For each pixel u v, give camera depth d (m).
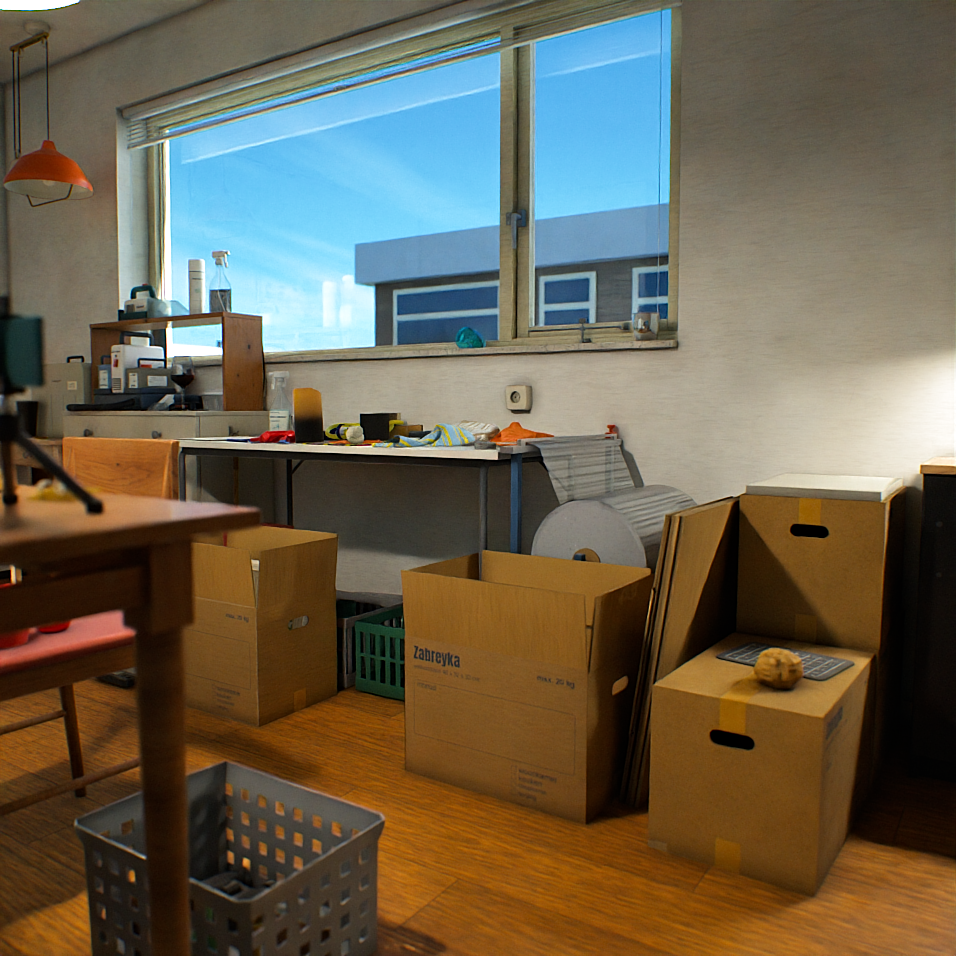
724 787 1.583
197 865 1.504
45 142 3.833
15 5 1.393
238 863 1.535
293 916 1.188
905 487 2.253
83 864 1.599
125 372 3.657
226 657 2.364
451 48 3.067
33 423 3.959
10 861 1.603
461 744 1.941
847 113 2.313
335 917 1.264
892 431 2.304
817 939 1.375
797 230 2.405
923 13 2.194
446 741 1.965
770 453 2.486
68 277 4.340
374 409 3.287
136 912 1.248
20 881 1.535
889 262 2.281
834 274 2.359
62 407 3.933
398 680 2.521
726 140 2.497
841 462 2.381
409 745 2.027
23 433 0.911
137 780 1.970
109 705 2.469
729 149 2.494
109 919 1.290
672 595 1.774
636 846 1.682
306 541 2.622
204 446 2.875
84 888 1.517
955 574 1.898
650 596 1.800
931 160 2.209
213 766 1.534
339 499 3.414
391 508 3.271
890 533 1.978
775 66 2.407
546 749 1.814
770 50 2.412
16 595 0.791
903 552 2.307
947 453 2.234
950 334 2.212
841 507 1.912
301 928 1.306
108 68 4.065
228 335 3.366
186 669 2.460
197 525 0.890
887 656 2.029
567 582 2.128
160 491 1.664
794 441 2.447
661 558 1.789
